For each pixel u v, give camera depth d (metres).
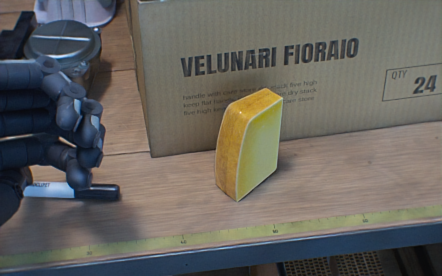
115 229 0.958
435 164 1.030
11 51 1.069
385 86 1.030
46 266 0.922
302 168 1.026
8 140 0.868
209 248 0.941
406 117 1.070
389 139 1.062
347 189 1.001
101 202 0.988
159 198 0.992
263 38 0.951
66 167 0.874
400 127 1.078
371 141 1.060
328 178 1.014
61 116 0.788
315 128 1.054
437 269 1.820
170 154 1.040
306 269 1.338
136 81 1.134
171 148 1.033
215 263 0.954
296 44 0.965
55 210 0.979
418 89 1.043
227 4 0.912
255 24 0.936
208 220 0.967
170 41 0.930
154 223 0.964
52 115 0.869
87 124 0.812
